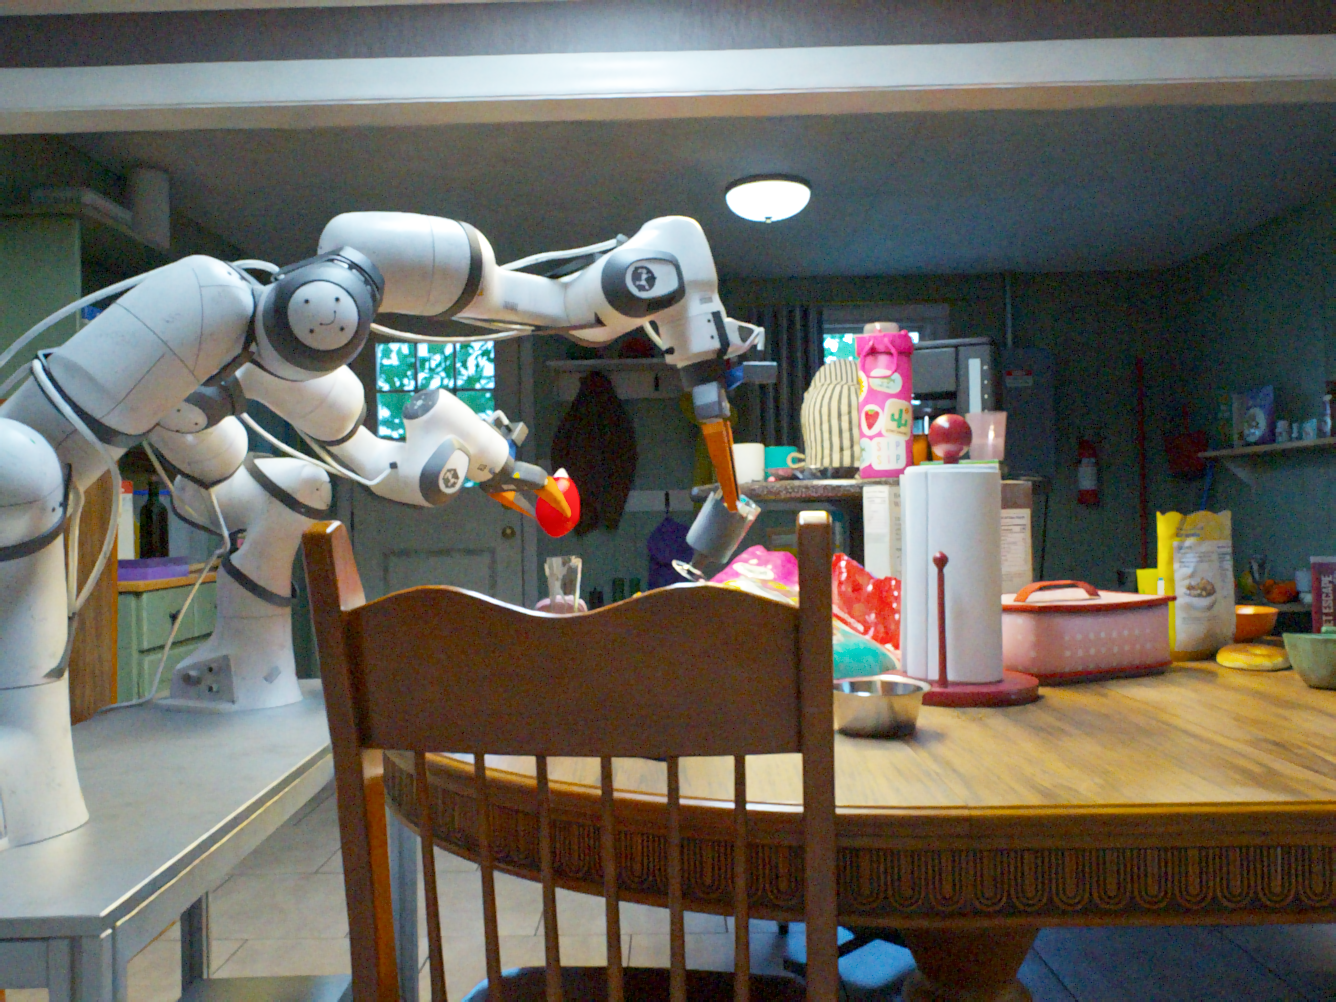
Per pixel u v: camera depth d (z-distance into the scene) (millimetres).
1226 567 1668
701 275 1317
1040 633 1437
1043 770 977
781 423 4900
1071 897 871
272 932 2559
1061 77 2135
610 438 4910
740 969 838
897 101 2212
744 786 824
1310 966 2262
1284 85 2166
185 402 1325
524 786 986
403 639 831
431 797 1124
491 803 1033
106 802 1085
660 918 2600
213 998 1659
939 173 3503
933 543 1345
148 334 1009
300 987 1693
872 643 1497
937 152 3296
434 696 835
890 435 2002
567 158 3286
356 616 840
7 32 2179
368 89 2156
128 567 2692
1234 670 1537
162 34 2174
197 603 2969
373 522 5039
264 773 1197
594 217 3943
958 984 1445
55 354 1003
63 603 1008
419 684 837
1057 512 4990
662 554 4838
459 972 2313
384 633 835
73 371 989
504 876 2925
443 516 5034
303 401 1414
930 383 2344
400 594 823
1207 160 3422
